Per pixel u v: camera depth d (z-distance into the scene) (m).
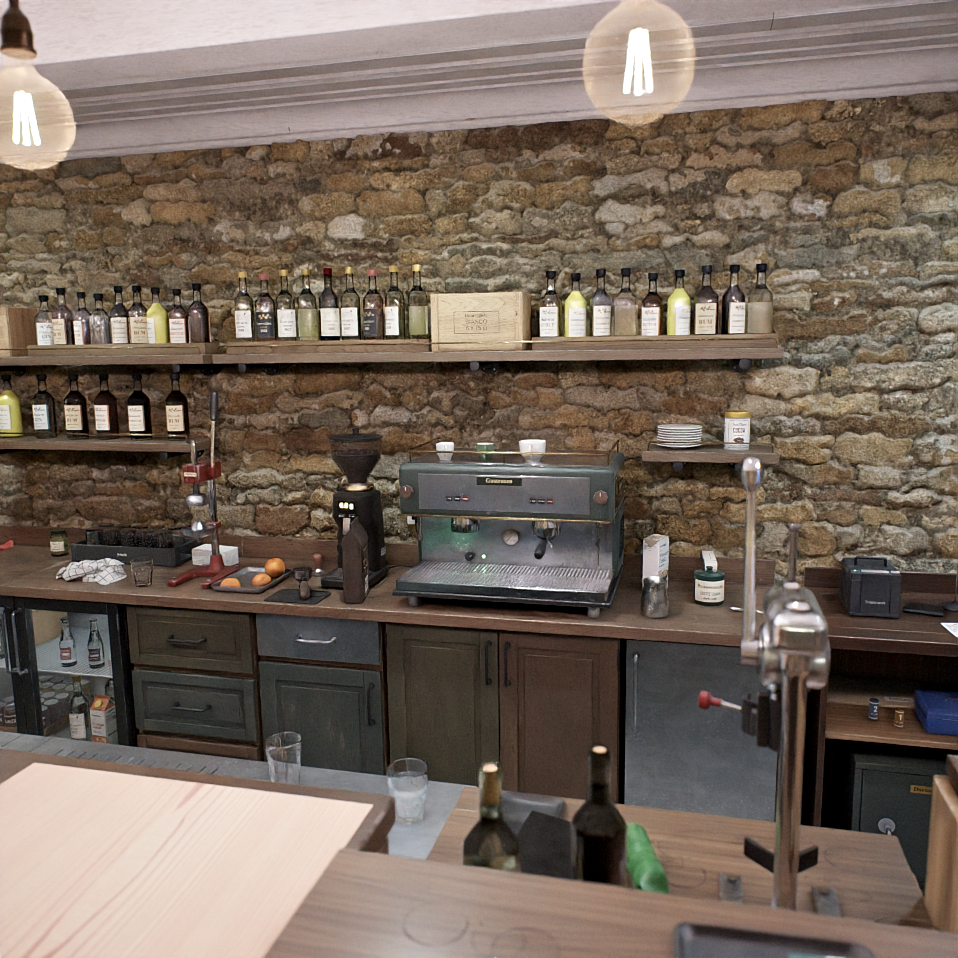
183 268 3.519
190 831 1.178
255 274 3.435
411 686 2.907
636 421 3.148
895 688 2.940
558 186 3.108
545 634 2.757
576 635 2.732
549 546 2.884
